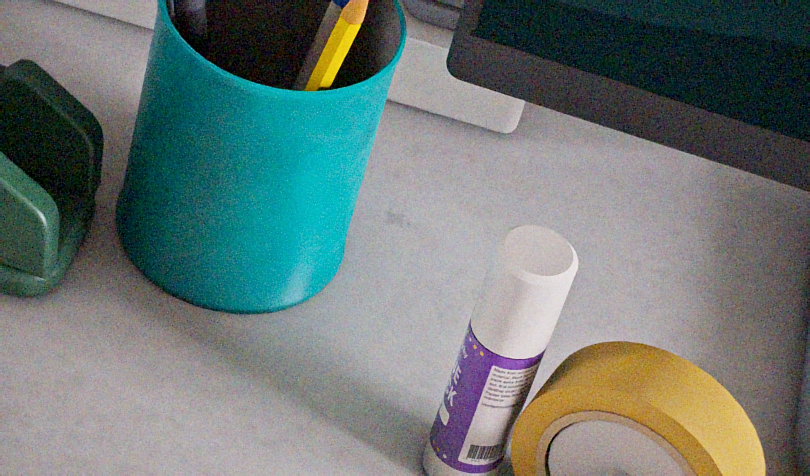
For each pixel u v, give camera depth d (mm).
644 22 739
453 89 882
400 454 774
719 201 897
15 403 753
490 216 863
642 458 723
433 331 816
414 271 835
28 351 770
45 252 765
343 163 769
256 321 801
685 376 720
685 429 707
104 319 787
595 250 863
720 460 710
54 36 880
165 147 767
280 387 783
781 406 828
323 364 794
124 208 807
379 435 777
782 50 736
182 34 768
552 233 713
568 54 752
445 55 873
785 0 725
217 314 799
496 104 883
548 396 728
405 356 805
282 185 762
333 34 721
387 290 825
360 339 806
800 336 855
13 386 758
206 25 769
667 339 839
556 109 766
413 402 791
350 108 749
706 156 766
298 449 766
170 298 800
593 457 733
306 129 746
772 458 809
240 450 760
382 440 776
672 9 735
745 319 855
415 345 810
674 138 764
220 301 797
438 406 792
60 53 874
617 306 845
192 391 773
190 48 737
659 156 908
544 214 871
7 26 878
